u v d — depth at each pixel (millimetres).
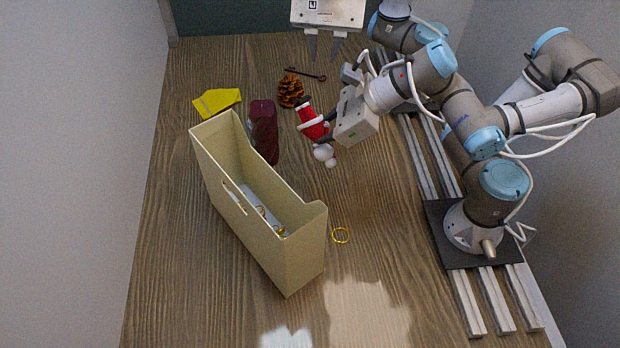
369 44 1432
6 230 506
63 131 661
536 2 1200
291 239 686
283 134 1164
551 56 715
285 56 1385
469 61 1642
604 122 972
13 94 540
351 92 787
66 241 644
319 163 1101
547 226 1207
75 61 720
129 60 999
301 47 1417
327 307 862
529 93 756
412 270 915
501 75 1411
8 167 519
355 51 1406
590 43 1002
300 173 1079
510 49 1348
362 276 905
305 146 1138
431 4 1575
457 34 1693
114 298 806
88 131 749
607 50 952
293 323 841
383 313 856
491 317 847
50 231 601
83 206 708
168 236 961
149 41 1181
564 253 1139
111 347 775
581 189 1060
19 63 558
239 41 1434
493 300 844
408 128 1148
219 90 1241
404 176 1077
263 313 853
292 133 1167
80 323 667
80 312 670
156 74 1227
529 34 1242
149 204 1015
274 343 816
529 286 898
